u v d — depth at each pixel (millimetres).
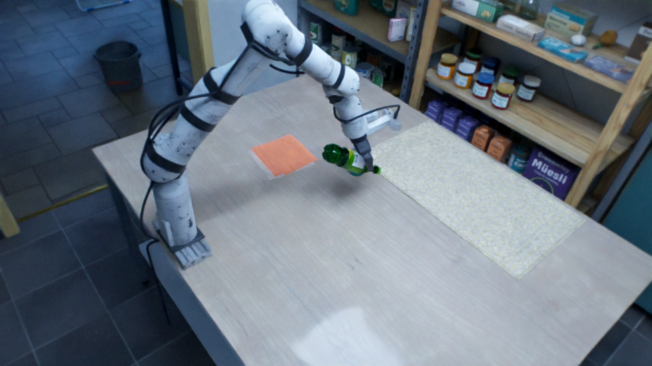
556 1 1991
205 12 2373
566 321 1269
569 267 1409
